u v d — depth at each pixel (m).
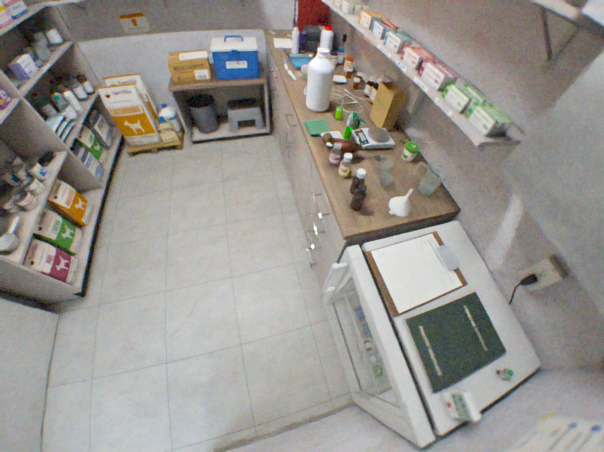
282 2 1.634
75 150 1.399
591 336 0.510
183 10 1.466
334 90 1.291
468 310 0.684
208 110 1.929
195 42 1.679
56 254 1.100
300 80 1.304
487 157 0.753
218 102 2.181
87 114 1.573
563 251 0.398
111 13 1.307
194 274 1.475
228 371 1.211
